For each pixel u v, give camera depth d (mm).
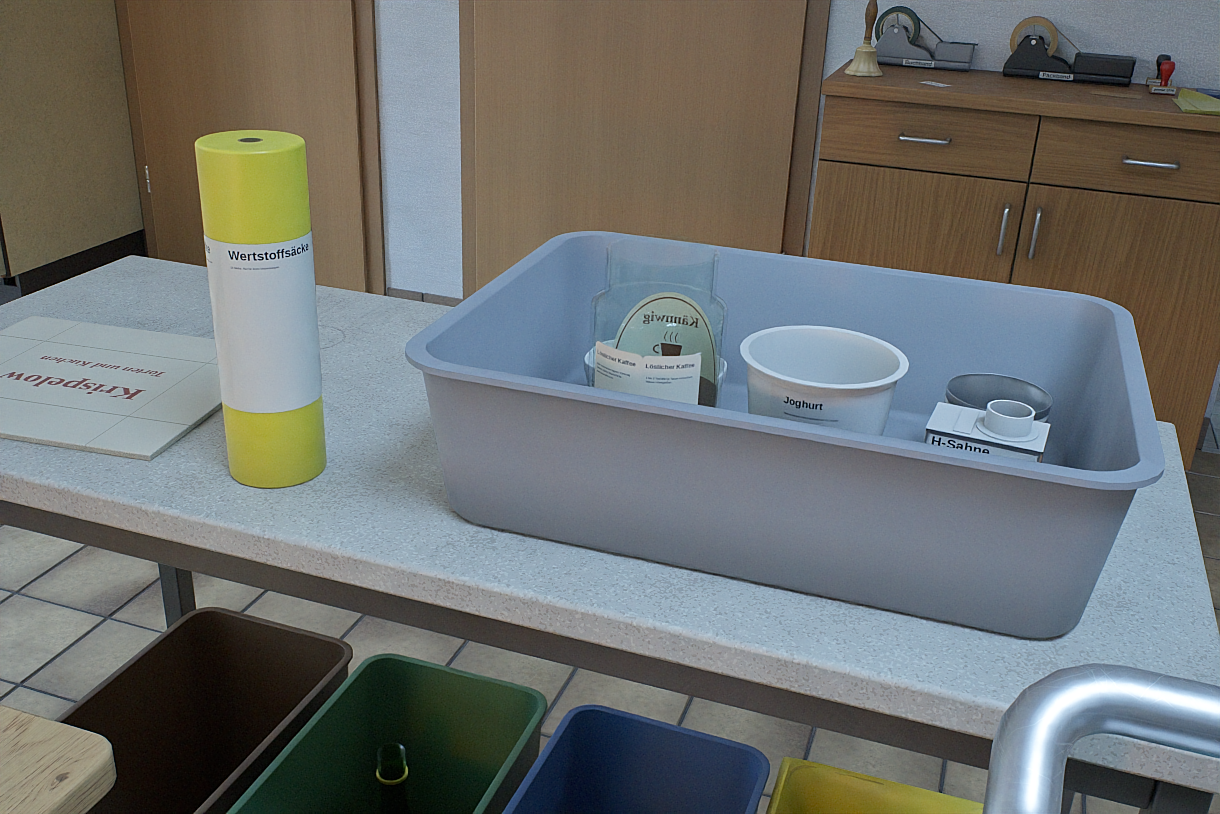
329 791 1175
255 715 1328
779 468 625
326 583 713
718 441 629
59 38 3249
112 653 1979
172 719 1276
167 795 1287
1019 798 397
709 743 1132
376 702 1242
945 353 857
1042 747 407
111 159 3516
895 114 2469
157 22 3371
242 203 672
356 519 719
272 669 1293
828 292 871
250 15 3264
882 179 2528
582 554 693
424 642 2042
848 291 866
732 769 1133
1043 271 2491
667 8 2879
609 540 687
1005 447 634
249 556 712
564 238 901
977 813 1060
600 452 658
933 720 597
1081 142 2370
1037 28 2657
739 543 658
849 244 2606
